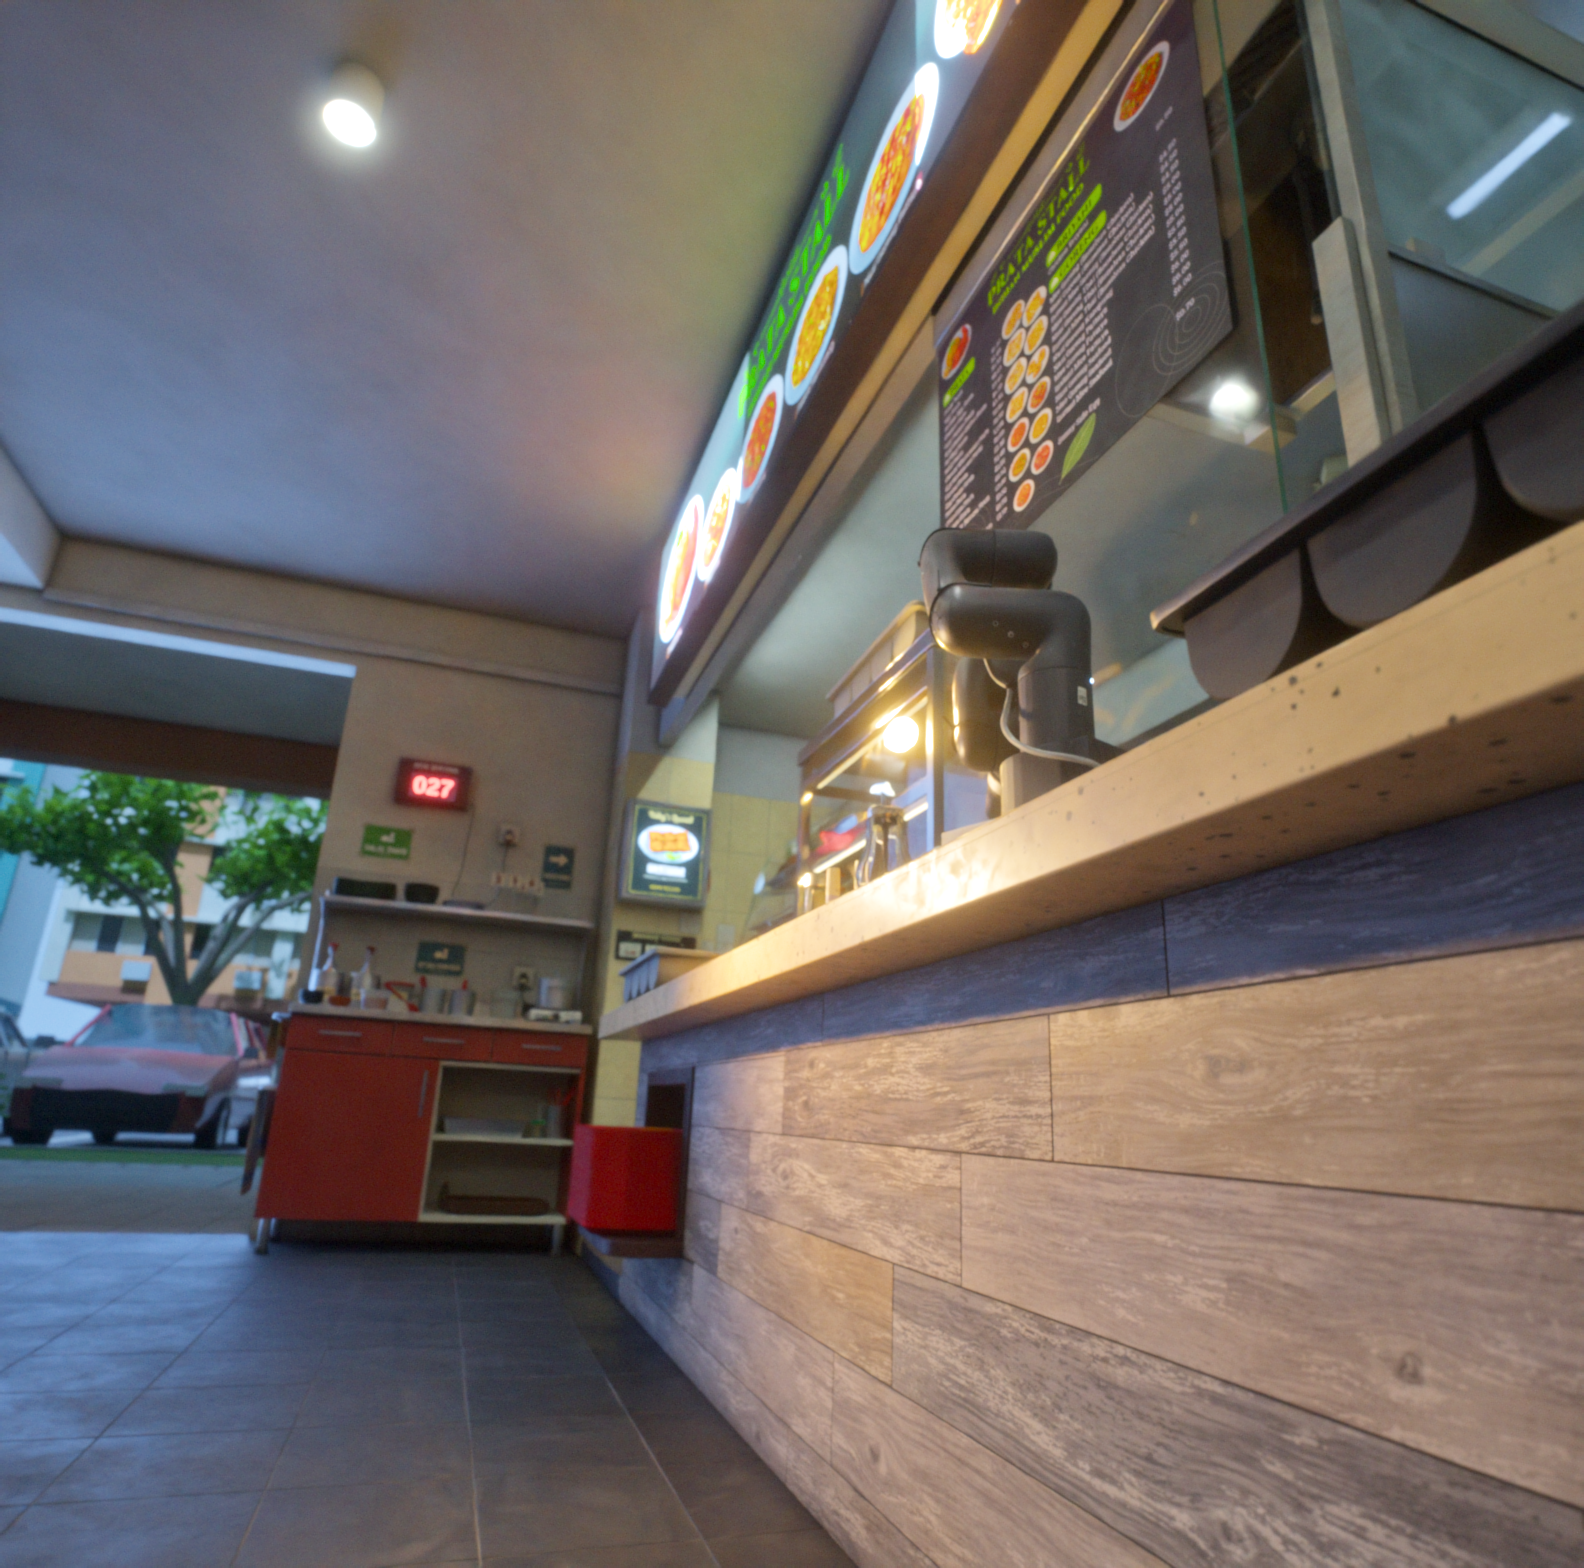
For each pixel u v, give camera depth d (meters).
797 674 4.456
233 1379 1.978
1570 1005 0.558
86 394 3.387
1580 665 0.446
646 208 2.591
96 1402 1.795
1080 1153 0.967
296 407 3.409
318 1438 1.667
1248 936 0.799
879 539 3.386
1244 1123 0.775
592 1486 1.516
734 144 2.406
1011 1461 1.000
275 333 3.077
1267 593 0.655
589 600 4.646
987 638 1.084
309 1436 1.674
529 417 3.415
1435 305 1.110
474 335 3.053
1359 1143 0.674
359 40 2.204
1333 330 1.064
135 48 2.242
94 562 4.304
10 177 2.580
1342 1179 0.683
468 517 4.021
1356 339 1.031
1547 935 0.575
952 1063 1.238
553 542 4.177
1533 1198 0.562
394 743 4.510
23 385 3.357
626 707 4.713
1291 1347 0.702
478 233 2.688
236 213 2.657
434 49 2.216
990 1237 1.098
